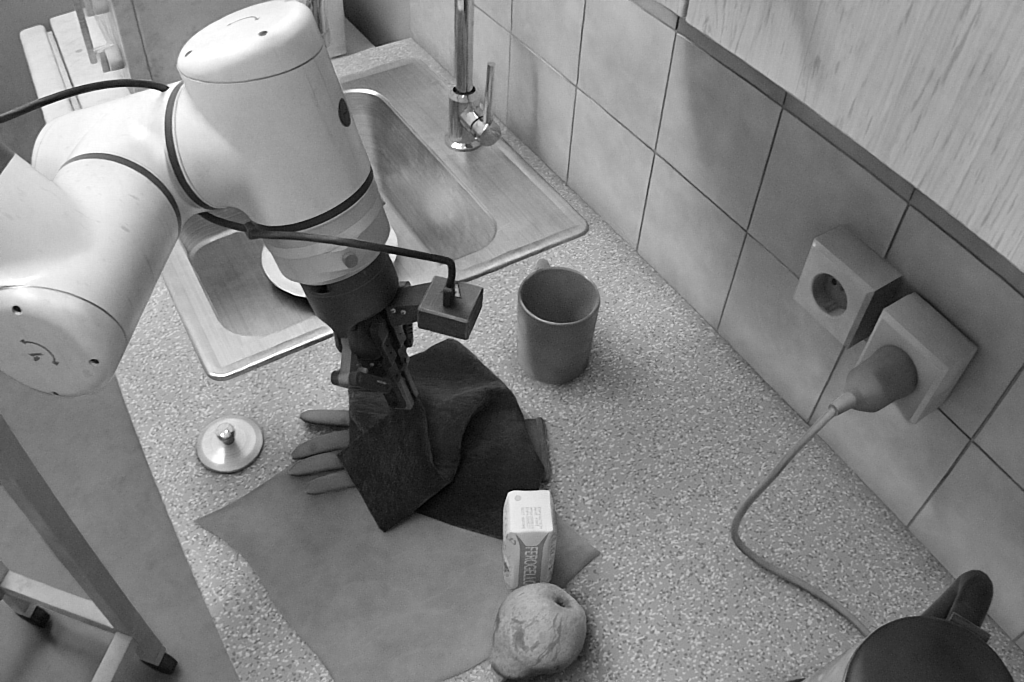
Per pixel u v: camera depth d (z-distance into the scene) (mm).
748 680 693
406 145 1221
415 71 1291
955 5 254
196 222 1240
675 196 931
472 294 685
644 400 892
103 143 559
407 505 766
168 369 885
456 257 1200
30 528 1705
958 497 723
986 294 624
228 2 1214
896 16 276
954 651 486
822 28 306
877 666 481
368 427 793
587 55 967
